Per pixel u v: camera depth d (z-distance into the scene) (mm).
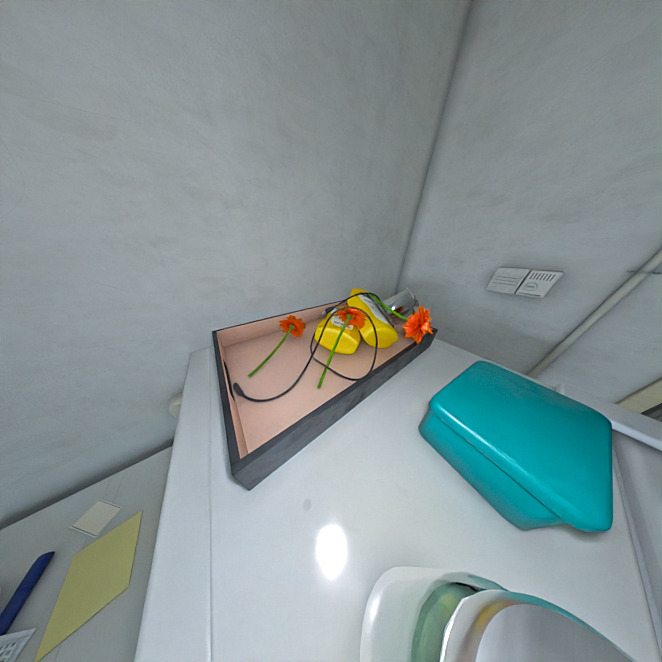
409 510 131
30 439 276
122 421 347
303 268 436
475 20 379
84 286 237
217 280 333
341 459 163
